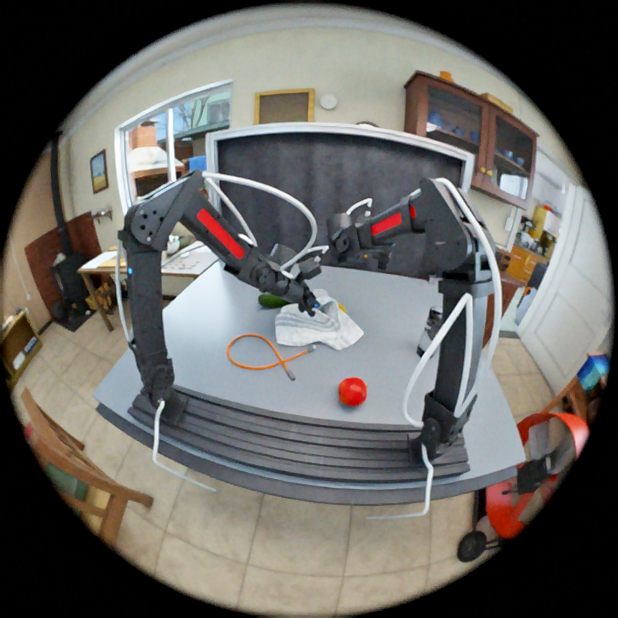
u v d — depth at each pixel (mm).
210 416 370
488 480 251
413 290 902
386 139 648
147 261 231
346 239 419
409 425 364
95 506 281
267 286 447
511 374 1349
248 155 794
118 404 377
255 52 688
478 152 743
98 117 809
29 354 982
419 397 460
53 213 1297
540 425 515
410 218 255
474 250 177
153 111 984
